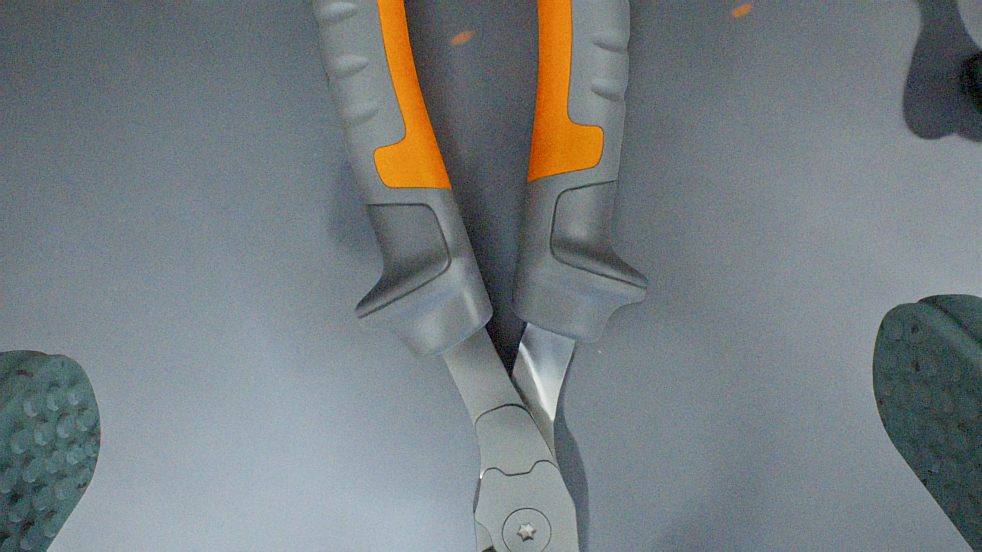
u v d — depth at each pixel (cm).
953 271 18.6
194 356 18.8
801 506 18.4
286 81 19.0
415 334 16.9
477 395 17.3
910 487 18.4
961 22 18.9
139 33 19.2
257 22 19.1
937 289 18.6
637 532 18.4
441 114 19.0
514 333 18.7
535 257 16.5
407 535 18.5
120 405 18.7
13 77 19.2
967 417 8.5
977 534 8.5
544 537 17.3
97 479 18.7
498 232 18.8
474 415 17.3
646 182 18.8
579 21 16.4
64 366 10.2
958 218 18.6
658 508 18.4
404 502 18.5
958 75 18.8
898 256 18.6
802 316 18.6
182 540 18.6
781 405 18.5
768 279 18.6
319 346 18.7
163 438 18.7
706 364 18.6
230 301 18.8
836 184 18.7
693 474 18.5
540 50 17.4
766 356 18.6
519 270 17.1
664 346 18.6
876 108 18.8
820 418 18.5
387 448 18.6
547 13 16.7
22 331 18.9
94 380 18.8
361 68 16.5
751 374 18.5
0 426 8.8
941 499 9.1
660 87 18.9
